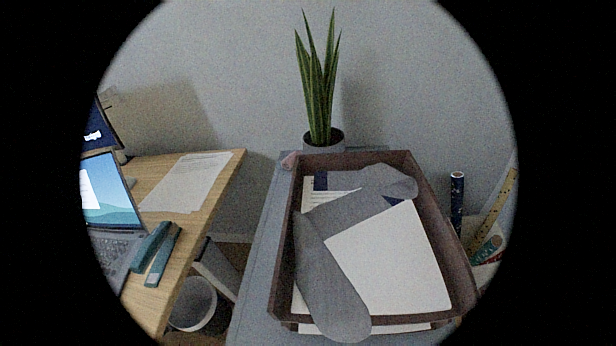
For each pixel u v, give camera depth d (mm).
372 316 227
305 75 418
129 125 743
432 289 235
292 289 268
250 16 478
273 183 596
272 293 226
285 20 480
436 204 292
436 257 270
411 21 444
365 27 471
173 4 452
